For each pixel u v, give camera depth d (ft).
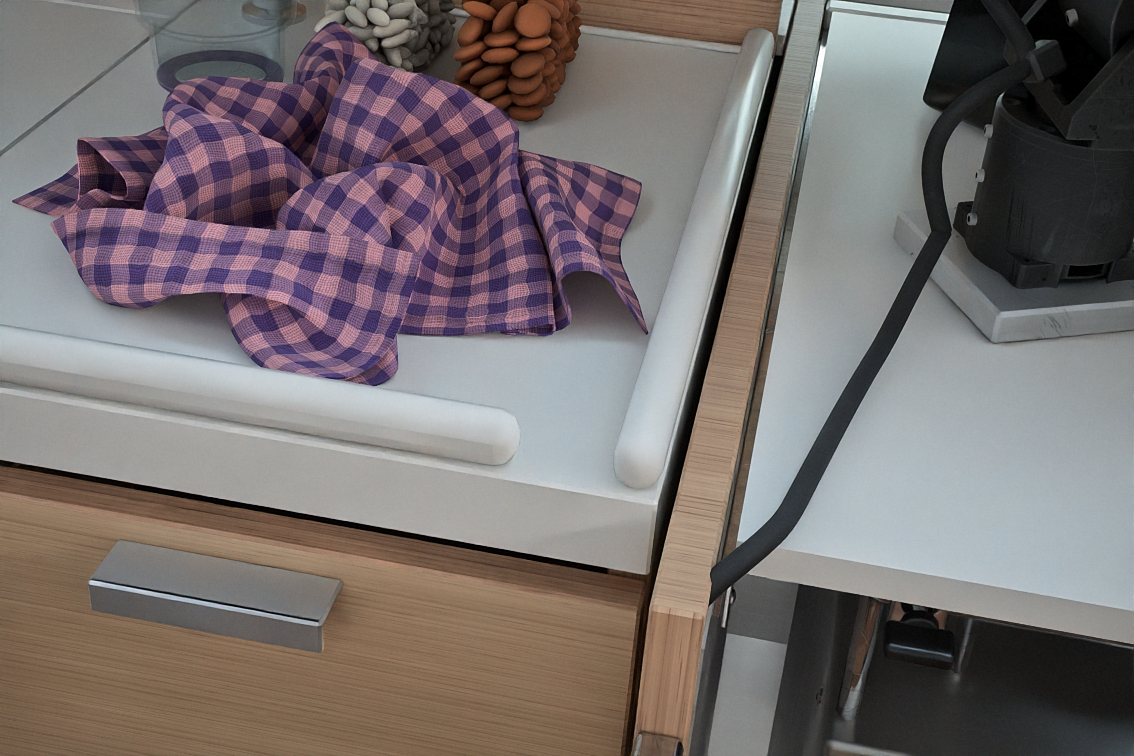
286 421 1.596
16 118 2.239
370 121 1.958
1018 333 1.864
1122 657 1.813
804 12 2.858
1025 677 1.773
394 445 1.589
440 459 1.594
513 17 2.279
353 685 1.788
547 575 1.680
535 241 1.908
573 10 2.473
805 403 1.732
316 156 2.023
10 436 1.684
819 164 2.286
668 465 1.634
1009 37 1.833
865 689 1.739
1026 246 1.891
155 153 1.973
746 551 1.475
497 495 1.591
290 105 2.072
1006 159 1.873
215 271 1.747
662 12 2.650
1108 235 1.873
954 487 1.613
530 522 1.601
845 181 2.241
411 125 1.965
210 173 1.861
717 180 2.073
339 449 1.603
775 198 2.178
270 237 1.788
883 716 1.704
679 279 1.836
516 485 1.579
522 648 1.705
